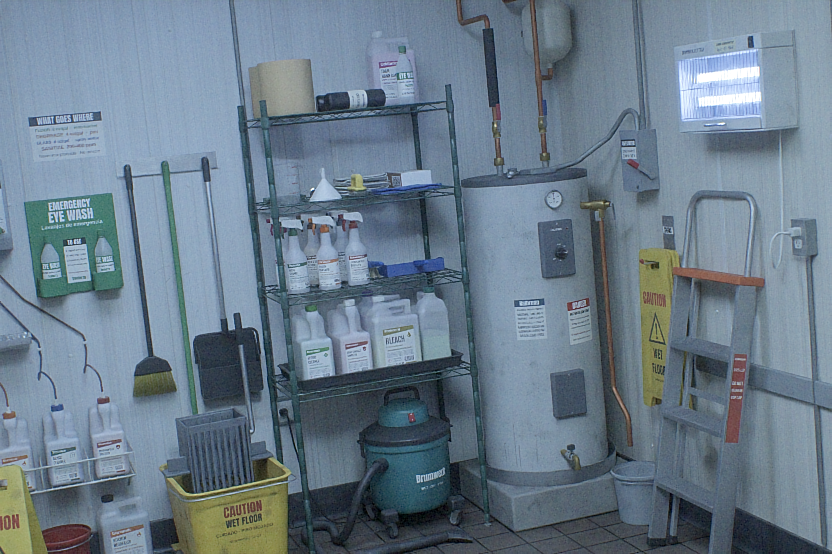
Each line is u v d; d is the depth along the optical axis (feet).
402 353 15.486
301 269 14.963
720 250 14.013
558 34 16.262
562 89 17.296
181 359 15.985
